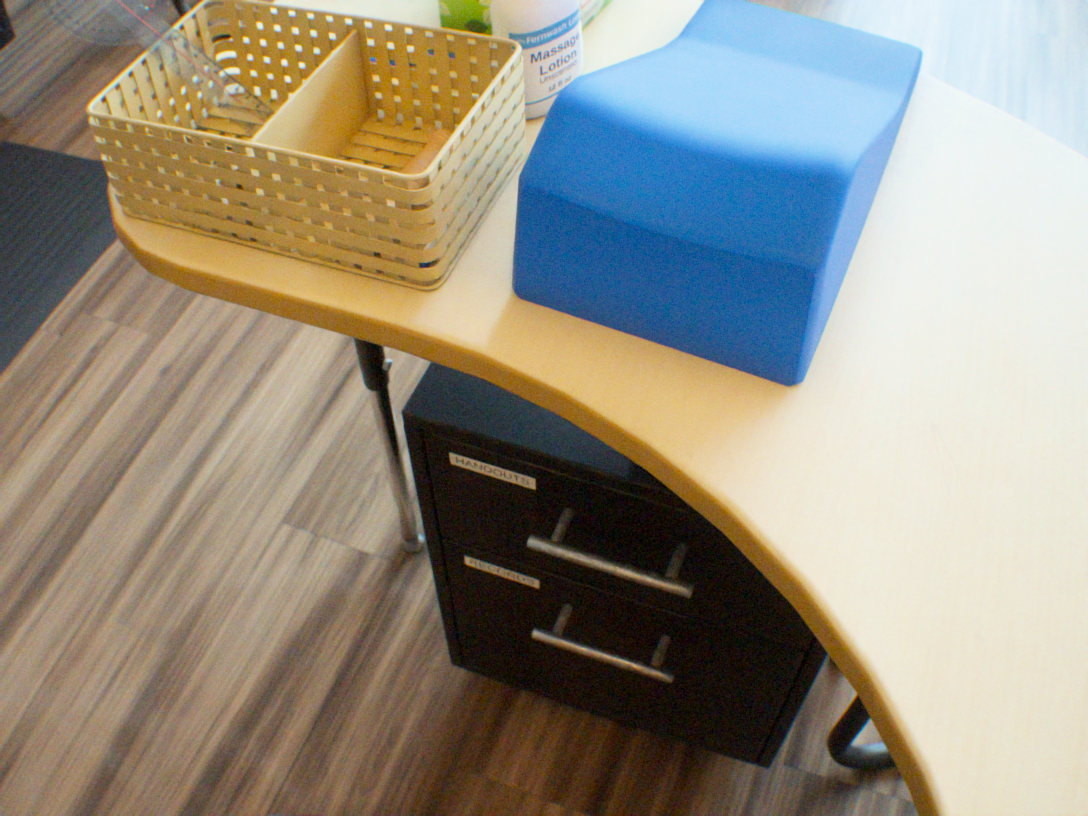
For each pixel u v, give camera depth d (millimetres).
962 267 688
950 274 684
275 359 1642
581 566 945
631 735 1245
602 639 1040
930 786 470
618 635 1021
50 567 1409
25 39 2332
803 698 983
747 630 922
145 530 1447
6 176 1964
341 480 1495
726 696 1038
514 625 1091
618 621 998
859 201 637
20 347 1676
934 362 636
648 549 881
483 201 712
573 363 643
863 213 682
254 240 718
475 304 676
